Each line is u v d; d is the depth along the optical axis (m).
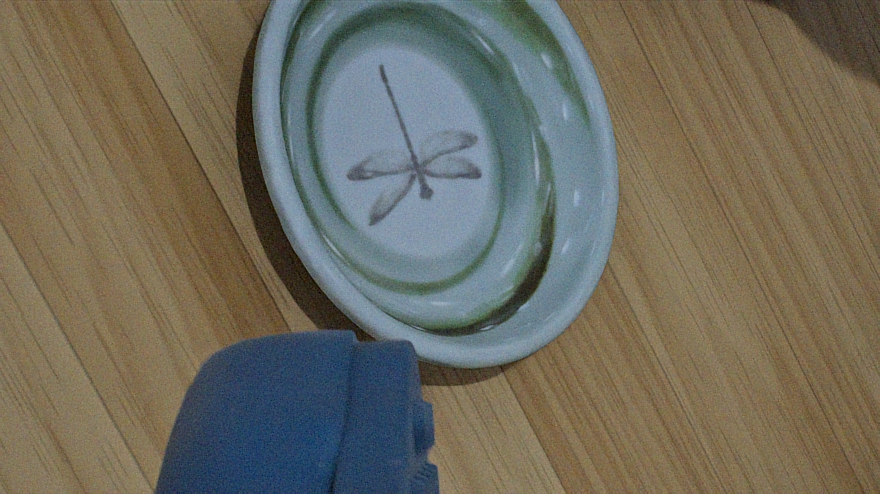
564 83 0.409
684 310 0.447
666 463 0.432
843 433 0.476
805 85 0.496
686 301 0.448
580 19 0.444
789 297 0.473
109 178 0.351
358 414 0.095
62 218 0.343
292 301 0.372
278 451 0.092
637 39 0.456
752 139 0.477
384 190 0.383
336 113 0.379
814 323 0.477
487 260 0.396
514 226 0.402
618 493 0.420
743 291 0.462
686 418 0.439
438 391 0.392
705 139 0.465
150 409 0.346
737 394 0.453
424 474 0.100
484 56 0.407
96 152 0.350
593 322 0.426
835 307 0.484
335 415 0.095
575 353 0.420
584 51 0.408
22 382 0.331
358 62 0.385
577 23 0.443
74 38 0.352
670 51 0.463
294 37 0.369
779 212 0.478
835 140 0.499
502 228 0.401
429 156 0.392
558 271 0.398
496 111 0.407
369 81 0.386
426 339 0.362
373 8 0.389
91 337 0.341
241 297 0.365
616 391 0.426
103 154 0.351
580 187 0.407
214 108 0.370
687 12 0.470
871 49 0.518
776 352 0.465
